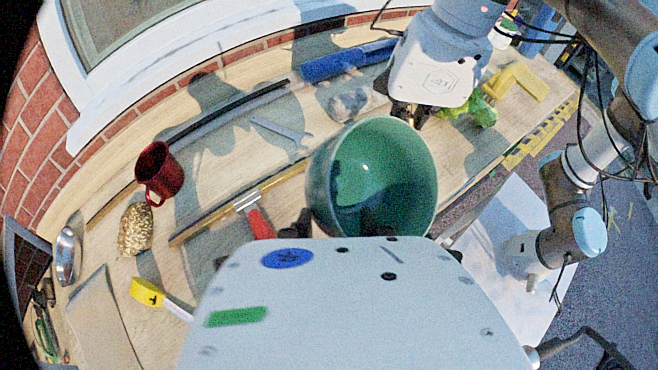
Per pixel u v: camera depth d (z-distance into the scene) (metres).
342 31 0.535
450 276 0.080
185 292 0.281
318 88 0.526
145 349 0.204
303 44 0.495
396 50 0.238
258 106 0.471
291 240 0.106
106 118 0.219
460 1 0.161
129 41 0.210
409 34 0.207
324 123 0.482
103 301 0.192
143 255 0.278
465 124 0.563
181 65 0.299
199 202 0.353
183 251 0.309
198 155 0.391
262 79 0.497
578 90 2.705
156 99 0.333
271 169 0.413
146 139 0.351
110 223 0.271
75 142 0.167
